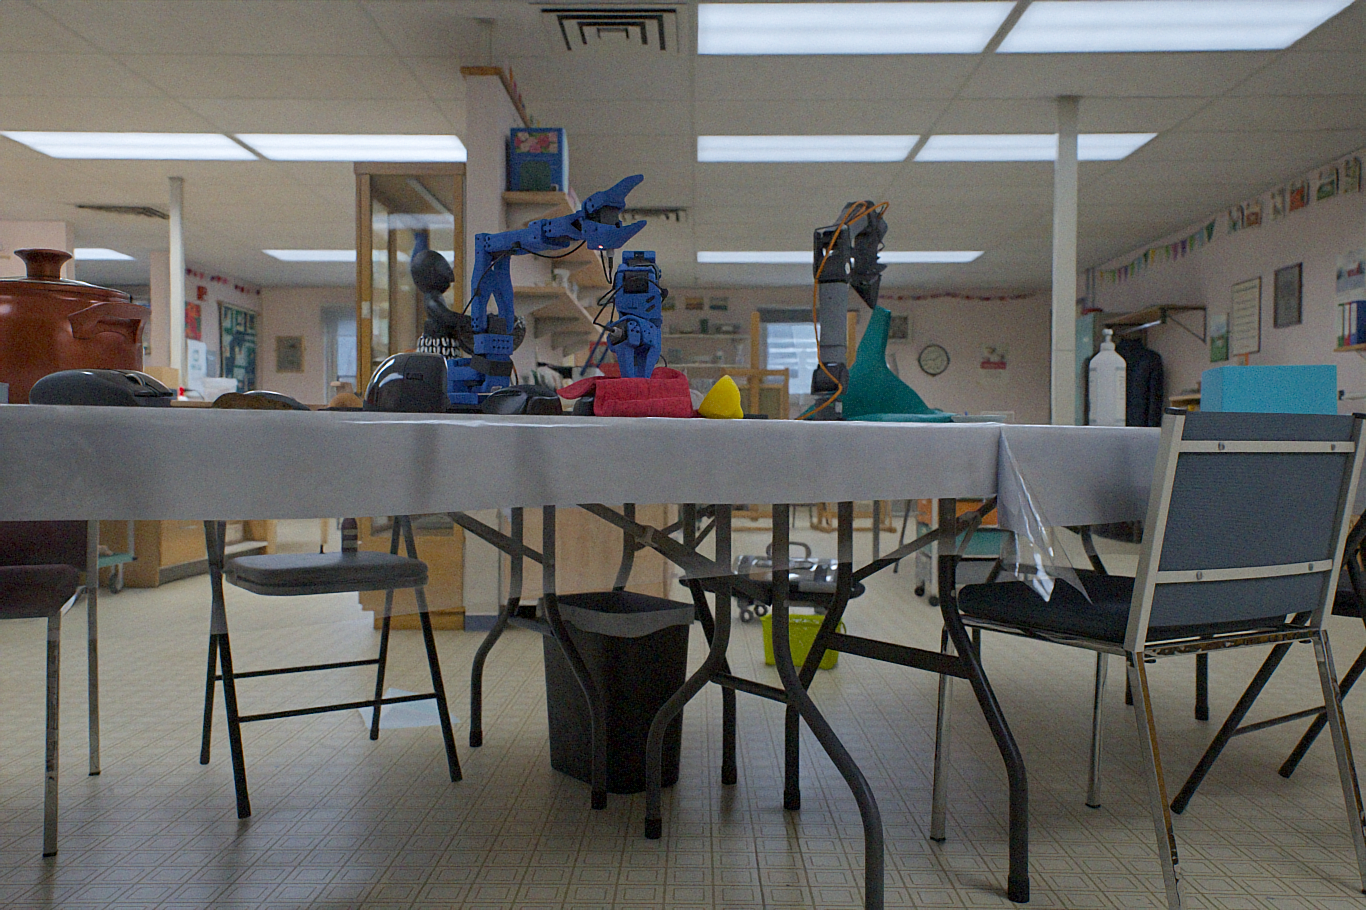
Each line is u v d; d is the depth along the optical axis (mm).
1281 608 1869
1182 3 4357
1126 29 4620
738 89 5362
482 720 3031
